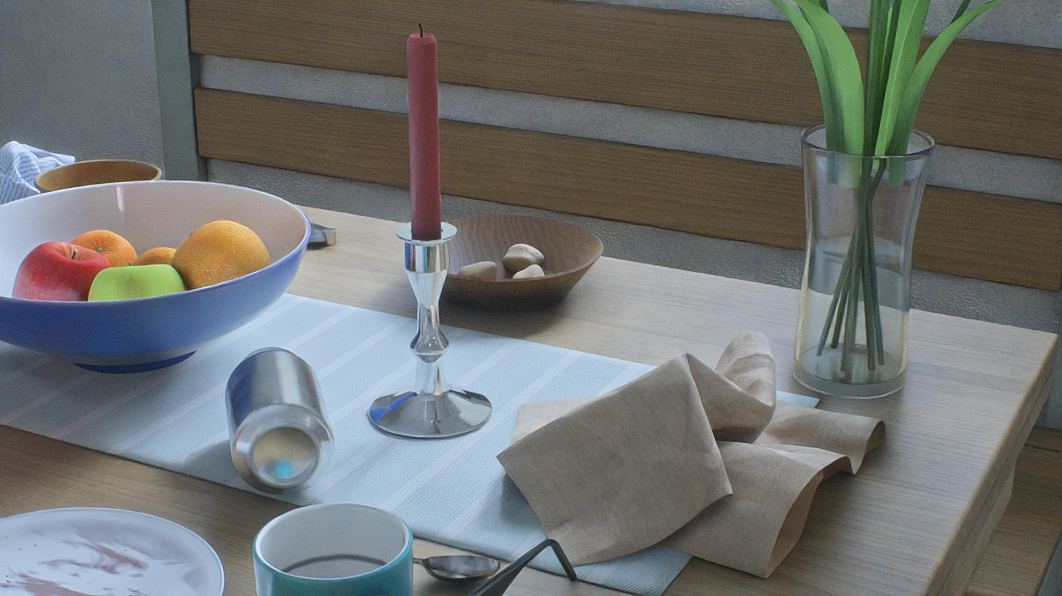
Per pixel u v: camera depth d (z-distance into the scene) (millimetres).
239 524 999
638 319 1319
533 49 1932
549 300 1336
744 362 1098
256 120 2165
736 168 1860
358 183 2154
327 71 2117
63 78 2341
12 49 2370
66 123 2368
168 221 1358
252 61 2169
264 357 1078
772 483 963
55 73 2345
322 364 1232
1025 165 1729
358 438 1111
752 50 1803
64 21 2303
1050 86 1662
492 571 935
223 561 957
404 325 1304
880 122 1163
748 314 1329
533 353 1249
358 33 2042
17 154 1497
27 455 1088
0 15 2359
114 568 936
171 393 1181
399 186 2092
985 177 1754
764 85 1810
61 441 1108
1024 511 1599
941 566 958
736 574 942
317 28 2069
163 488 1044
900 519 1003
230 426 1032
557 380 1201
